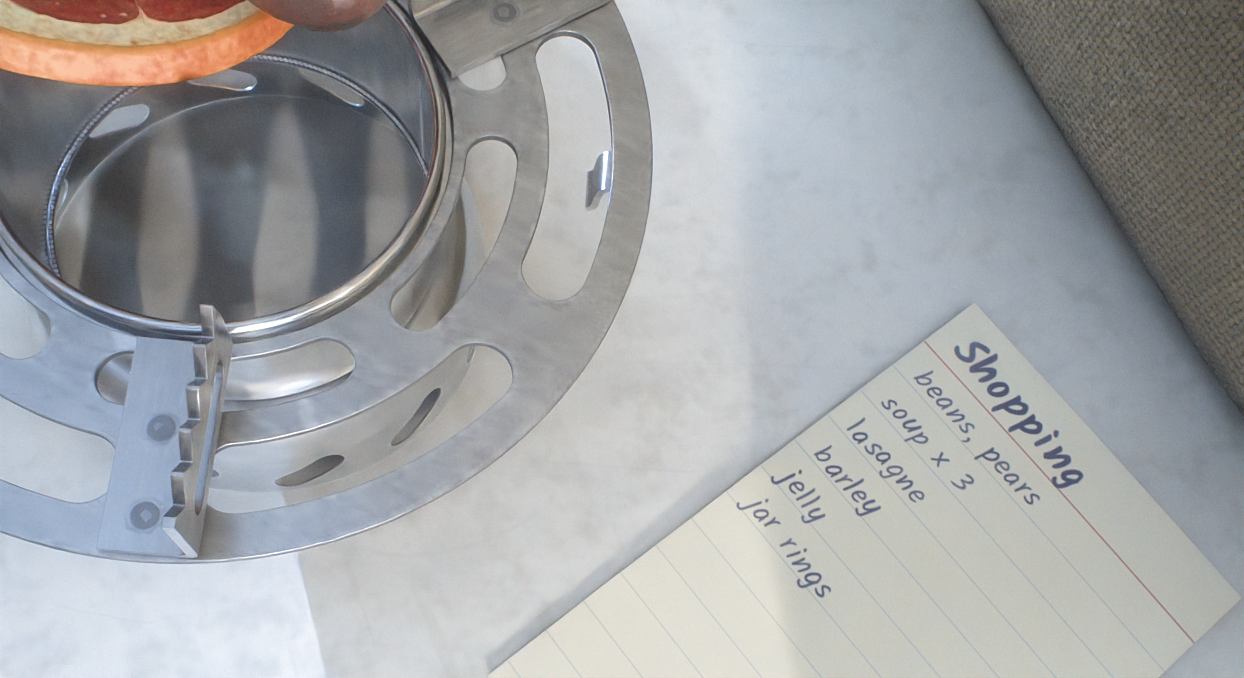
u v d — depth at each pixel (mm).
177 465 157
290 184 256
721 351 253
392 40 207
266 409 178
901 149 274
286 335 182
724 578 236
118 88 225
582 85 271
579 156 265
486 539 235
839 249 264
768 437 248
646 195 195
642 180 196
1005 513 246
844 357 256
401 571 232
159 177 254
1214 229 233
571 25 204
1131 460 254
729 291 258
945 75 281
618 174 196
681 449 245
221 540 171
